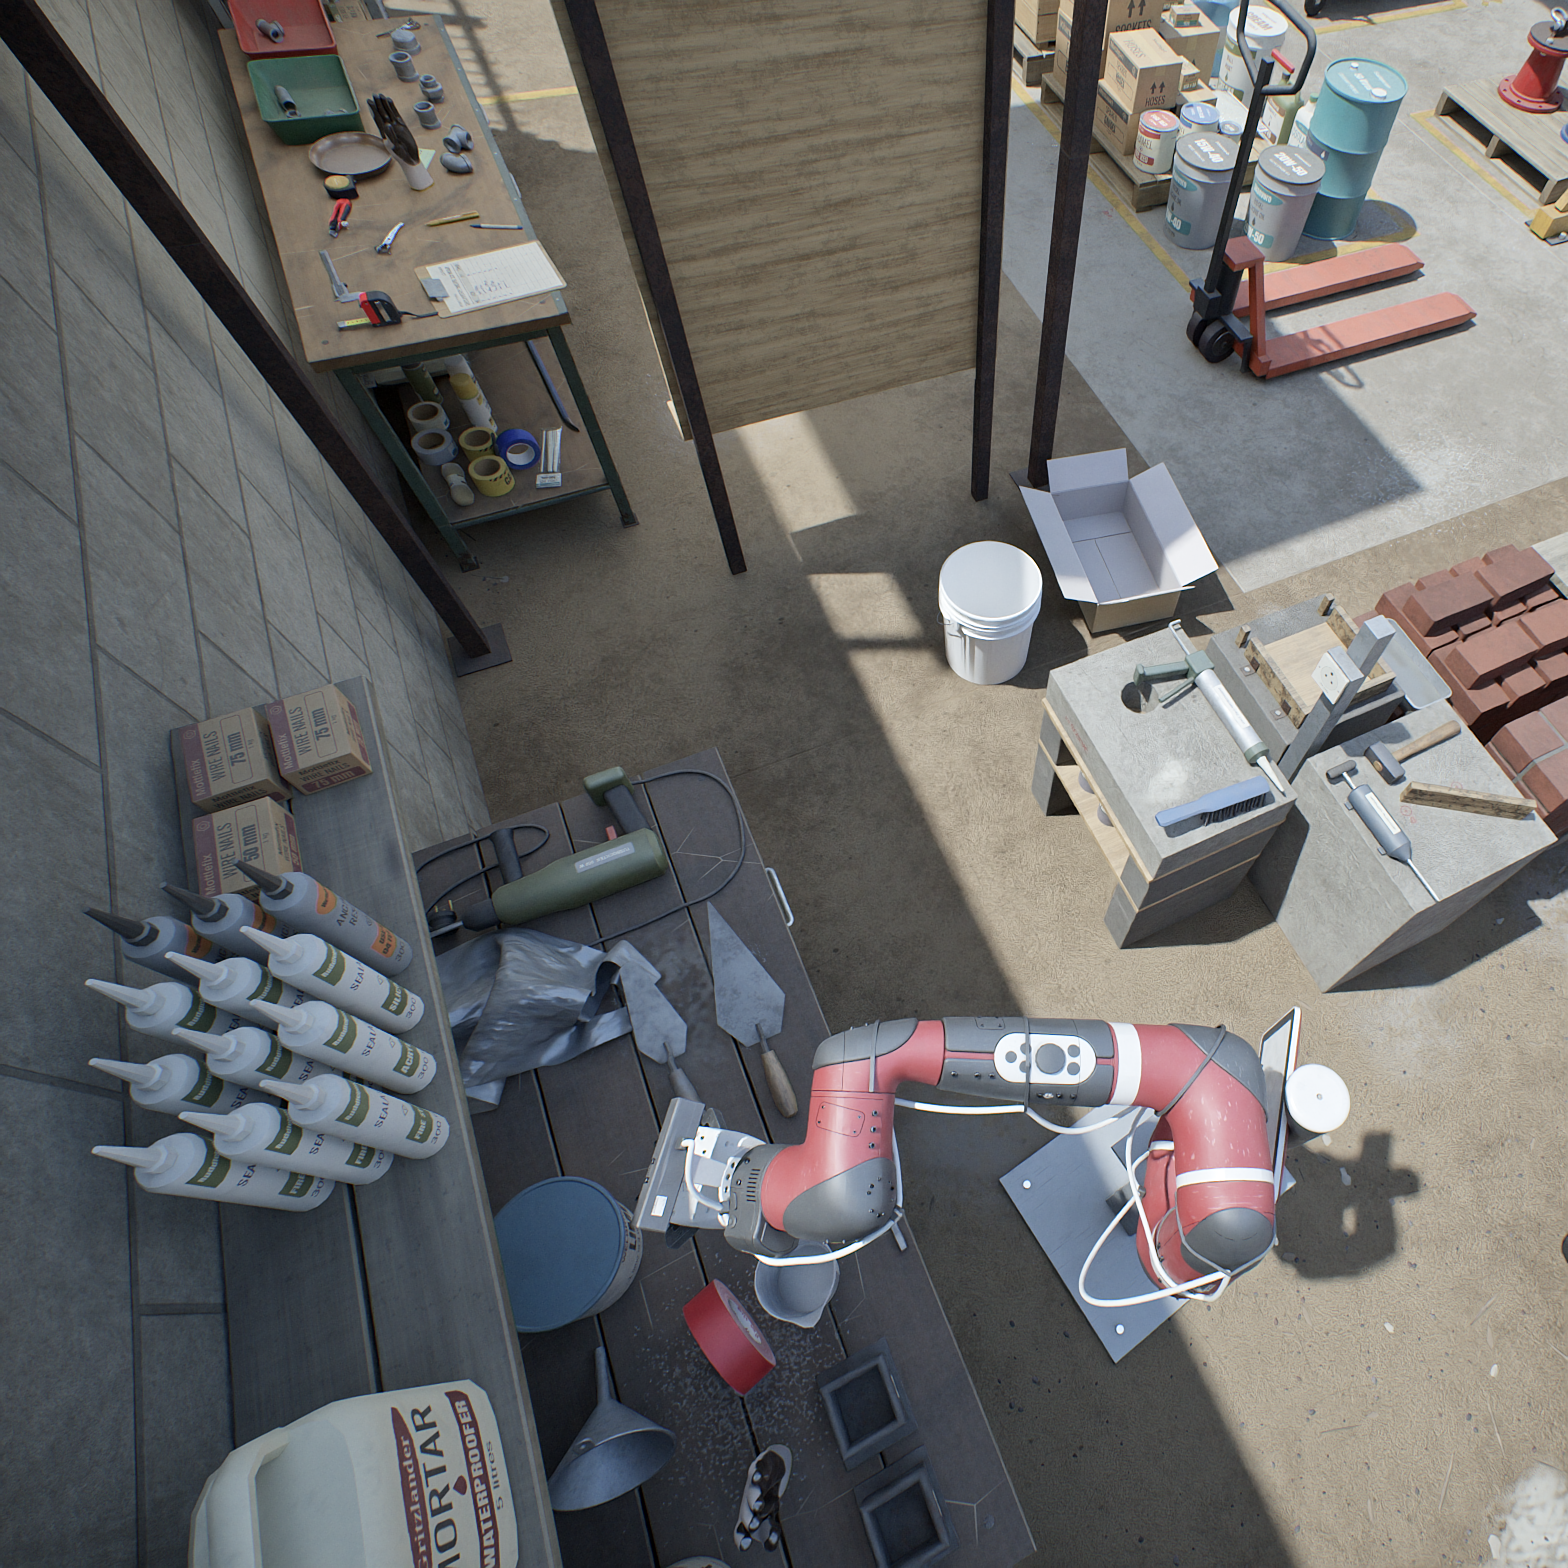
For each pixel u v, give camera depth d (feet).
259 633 5.583
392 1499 2.488
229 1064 2.950
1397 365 13.476
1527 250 15.203
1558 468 12.708
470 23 15.533
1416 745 7.677
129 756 3.932
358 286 8.355
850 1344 4.730
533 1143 5.046
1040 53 15.989
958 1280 7.395
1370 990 8.868
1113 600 10.871
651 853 5.620
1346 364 13.382
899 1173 3.239
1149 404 12.587
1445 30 18.669
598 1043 5.253
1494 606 9.262
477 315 8.324
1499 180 16.163
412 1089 3.577
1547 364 13.800
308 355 7.893
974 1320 7.272
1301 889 8.467
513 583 10.249
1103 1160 7.887
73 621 3.951
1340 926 8.092
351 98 9.641
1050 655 10.424
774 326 8.513
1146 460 12.067
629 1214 4.783
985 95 7.711
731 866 5.908
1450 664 8.886
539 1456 3.164
